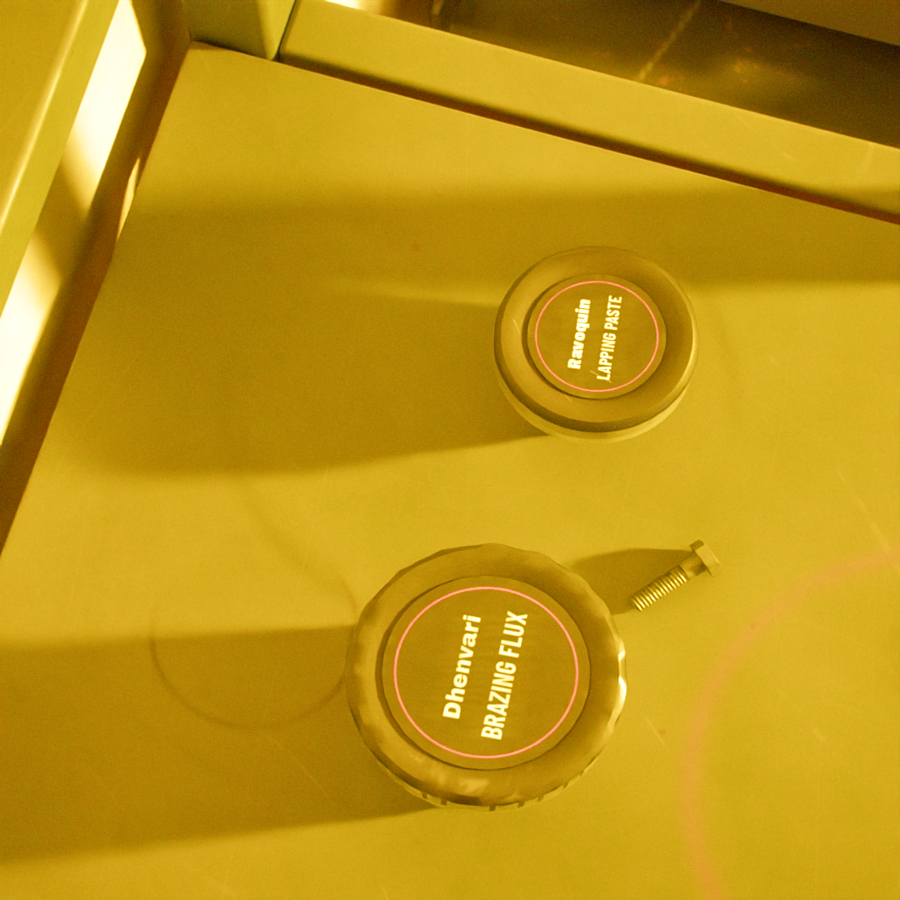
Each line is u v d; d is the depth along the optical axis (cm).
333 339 84.1
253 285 84.6
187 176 85.6
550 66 87.1
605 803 80.3
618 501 82.8
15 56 62.9
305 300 84.5
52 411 89.2
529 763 73.3
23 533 82.4
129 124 87.8
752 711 81.1
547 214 85.3
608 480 83.0
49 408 88.7
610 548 82.4
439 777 73.0
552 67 87.1
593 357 80.0
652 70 142.7
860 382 83.9
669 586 81.4
